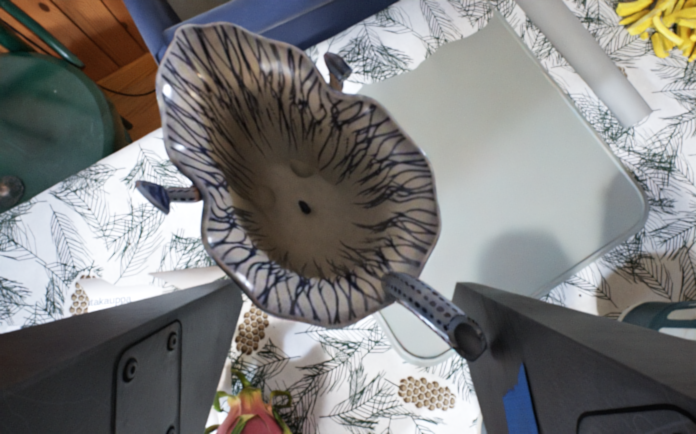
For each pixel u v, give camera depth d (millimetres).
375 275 116
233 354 300
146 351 62
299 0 338
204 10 492
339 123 126
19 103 669
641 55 355
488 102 344
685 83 349
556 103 343
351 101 116
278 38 376
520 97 345
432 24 359
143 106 1169
